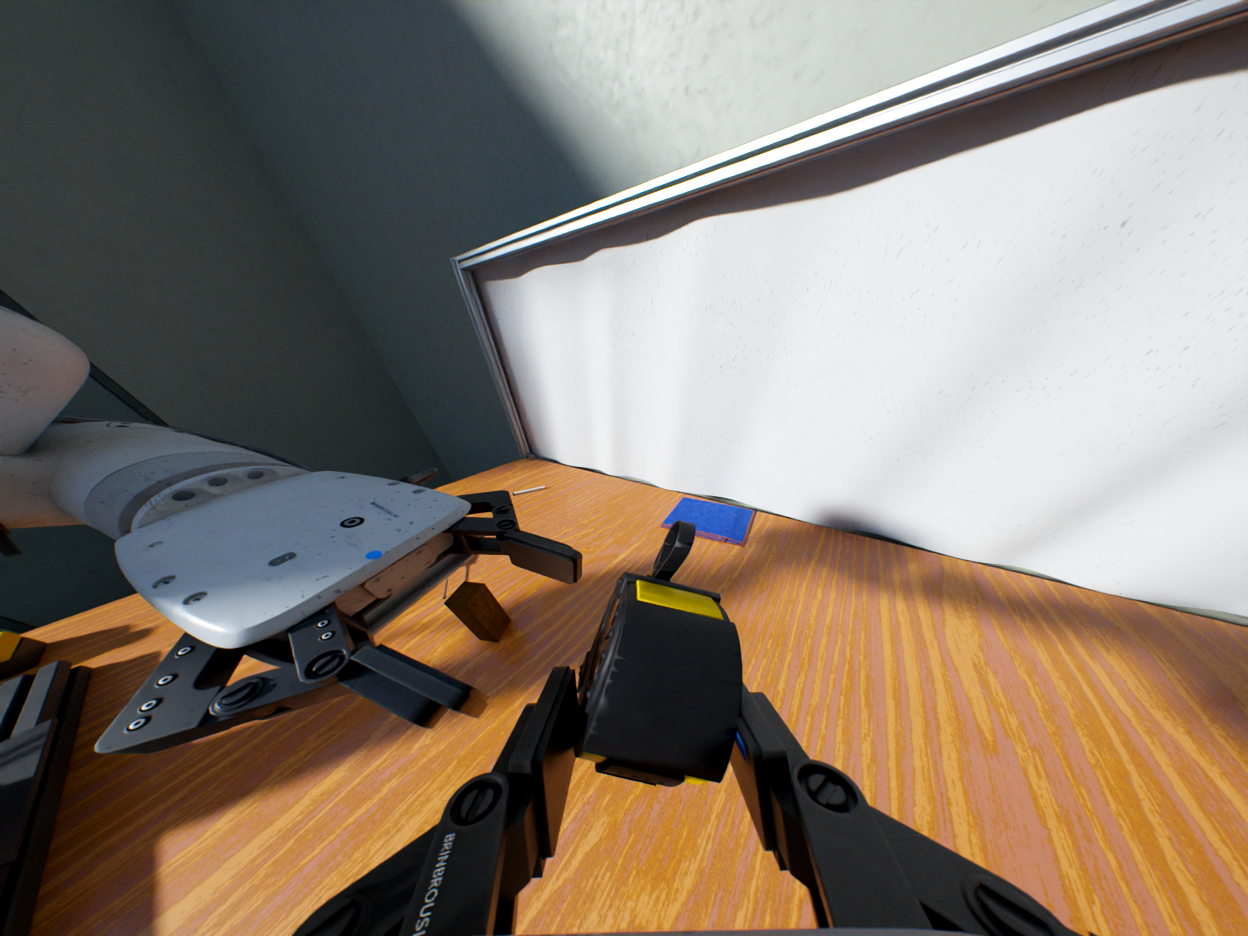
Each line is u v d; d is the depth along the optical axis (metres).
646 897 0.215
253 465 0.148
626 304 0.588
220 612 0.090
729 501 0.925
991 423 0.409
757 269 0.446
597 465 0.969
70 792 0.284
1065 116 0.263
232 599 0.094
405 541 0.124
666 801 0.260
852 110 0.297
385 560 0.117
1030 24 0.313
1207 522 0.353
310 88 0.838
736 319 0.498
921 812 0.247
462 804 0.057
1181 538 0.370
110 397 1.085
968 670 0.348
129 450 0.140
